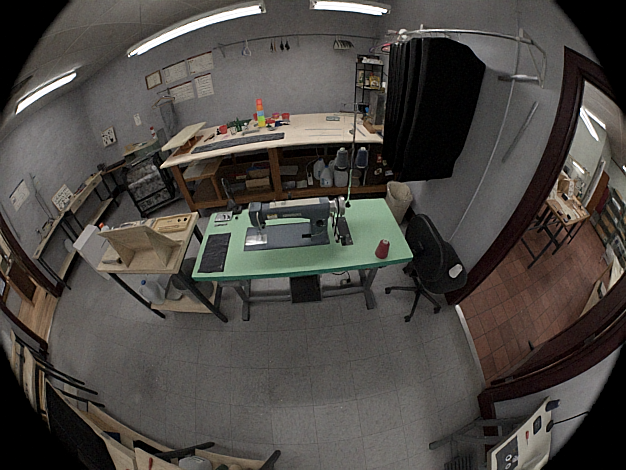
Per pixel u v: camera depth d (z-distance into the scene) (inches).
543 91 14.42
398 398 40.75
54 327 36.48
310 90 103.31
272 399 42.76
